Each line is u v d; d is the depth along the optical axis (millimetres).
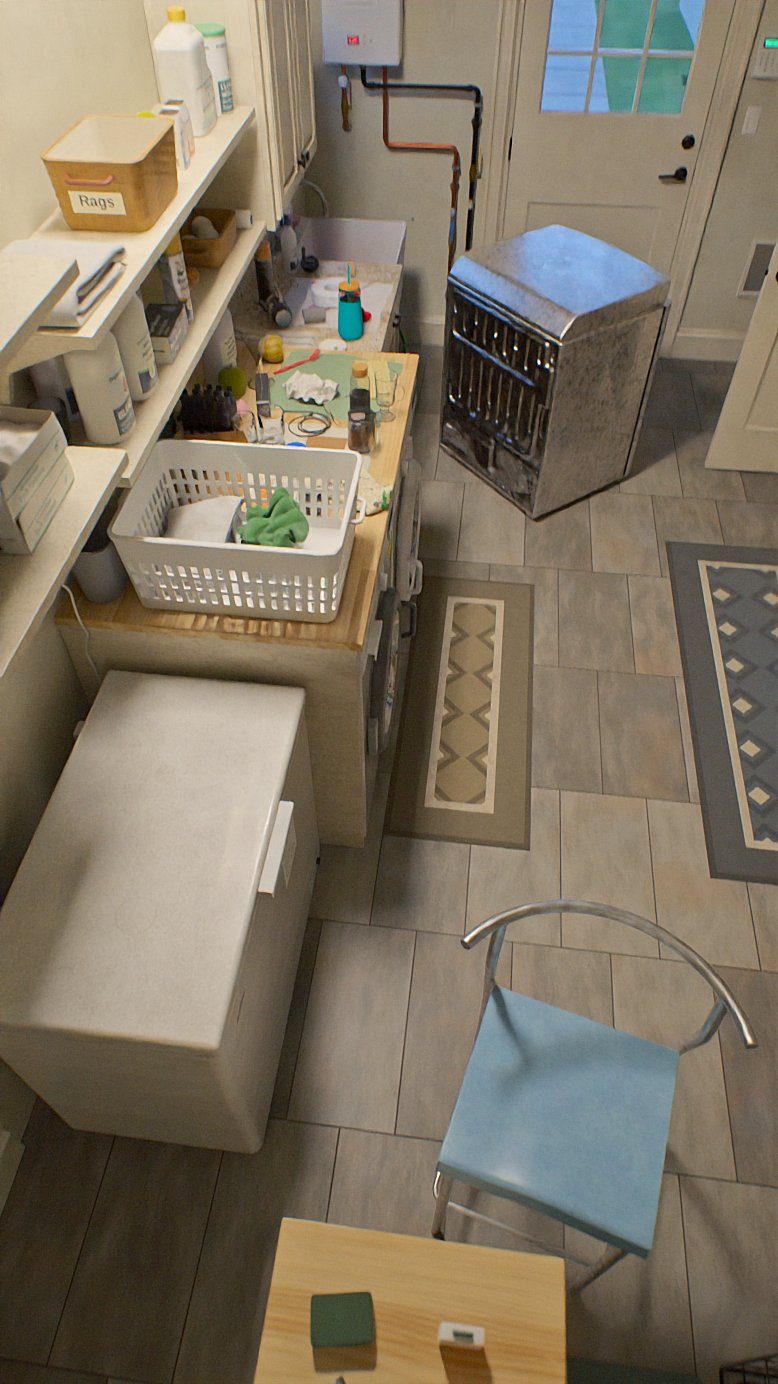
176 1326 2087
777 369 3923
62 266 1426
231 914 1864
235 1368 2034
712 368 4997
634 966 2666
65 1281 2148
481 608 3696
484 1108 1716
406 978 2646
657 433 4566
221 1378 2022
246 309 3538
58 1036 1738
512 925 2757
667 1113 1718
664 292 3573
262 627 2224
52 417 1547
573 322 3382
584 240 3831
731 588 3766
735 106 4117
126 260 1885
